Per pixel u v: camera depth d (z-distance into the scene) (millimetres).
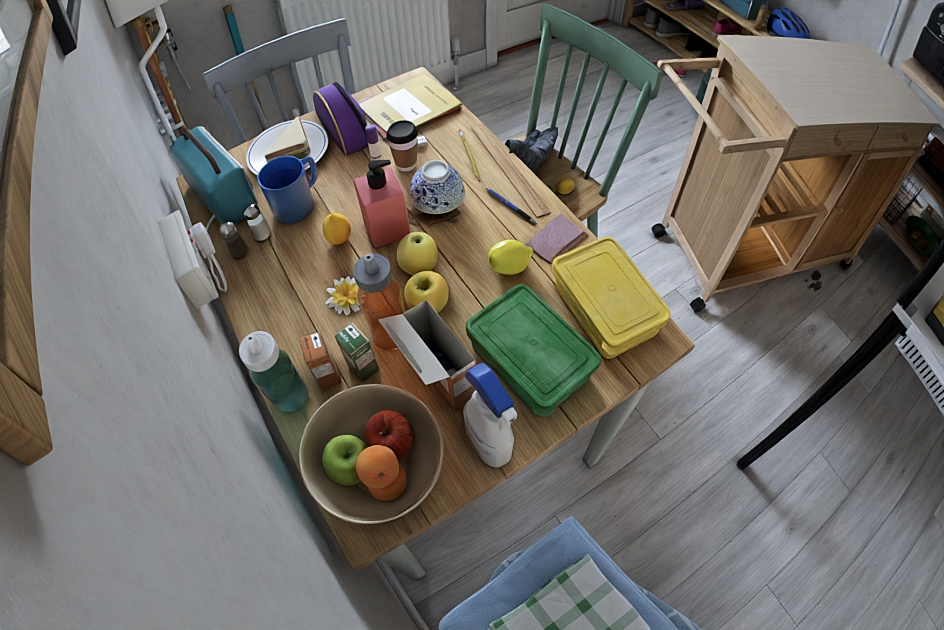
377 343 1003
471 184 1203
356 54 2079
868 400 1719
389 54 2165
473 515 1563
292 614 445
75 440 240
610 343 923
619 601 649
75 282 345
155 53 1535
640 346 999
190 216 1168
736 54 1329
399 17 2052
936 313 793
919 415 1672
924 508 1477
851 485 1561
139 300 518
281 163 1116
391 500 841
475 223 1146
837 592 1373
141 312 505
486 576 1471
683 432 1687
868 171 1454
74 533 189
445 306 1043
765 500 1559
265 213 1167
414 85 1368
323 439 866
